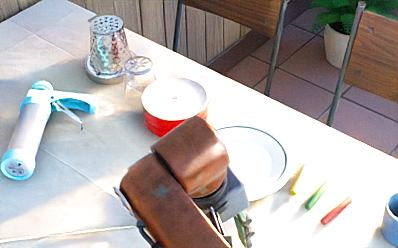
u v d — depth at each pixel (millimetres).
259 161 1256
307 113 2518
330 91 2613
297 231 1148
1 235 1159
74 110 1403
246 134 1306
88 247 1134
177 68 1502
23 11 1698
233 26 2628
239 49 2713
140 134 1342
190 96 1334
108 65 1517
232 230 1154
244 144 1291
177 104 1317
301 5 2979
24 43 1591
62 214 1190
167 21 2276
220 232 839
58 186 1242
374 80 1597
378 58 1571
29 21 1662
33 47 1578
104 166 1277
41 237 1153
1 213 1196
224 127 1314
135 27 2156
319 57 2779
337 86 1654
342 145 1303
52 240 1147
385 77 1579
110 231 1159
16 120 1384
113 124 1367
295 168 1260
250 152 1274
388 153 2349
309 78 2675
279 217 1172
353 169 1254
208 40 2529
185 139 793
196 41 2468
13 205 1210
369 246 1121
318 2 2522
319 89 2623
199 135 794
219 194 860
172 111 1302
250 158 1262
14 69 1515
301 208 1186
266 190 1186
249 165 1249
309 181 1235
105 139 1334
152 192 773
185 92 1344
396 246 1119
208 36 2517
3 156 1235
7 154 1227
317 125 1348
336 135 1325
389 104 2545
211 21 2490
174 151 787
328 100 2572
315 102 2565
